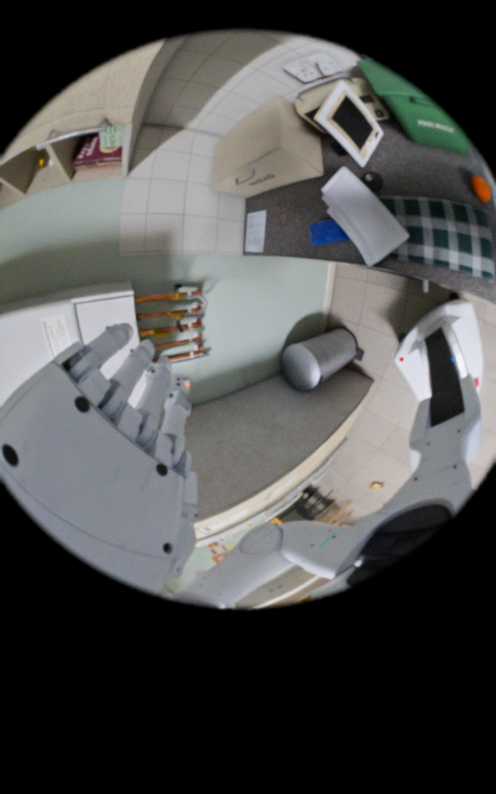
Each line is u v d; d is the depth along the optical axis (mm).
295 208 533
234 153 454
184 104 294
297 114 283
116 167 389
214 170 579
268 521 1439
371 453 1058
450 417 170
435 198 167
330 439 727
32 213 245
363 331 1188
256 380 1159
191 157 538
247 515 619
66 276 434
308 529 124
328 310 1419
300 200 507
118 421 51
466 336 349
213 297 818
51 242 354
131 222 520
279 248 632
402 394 903
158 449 58
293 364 1044
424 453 136
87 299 303
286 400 996
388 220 264
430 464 98
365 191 277
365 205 296
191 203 621
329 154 361
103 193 418
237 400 990
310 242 517
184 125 433
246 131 380
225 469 564
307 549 80
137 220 530
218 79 179
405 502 68
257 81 191
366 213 303
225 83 202
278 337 1155
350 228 361
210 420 828
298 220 535
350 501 1103
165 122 384
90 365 55
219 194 669
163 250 625
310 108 221
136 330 390
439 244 200
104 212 451
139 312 646
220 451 652
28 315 206
